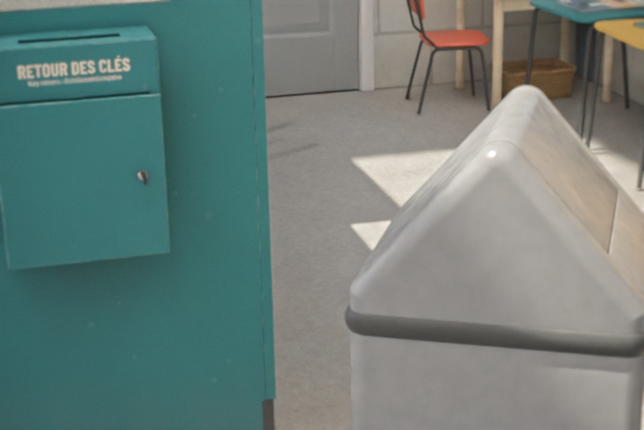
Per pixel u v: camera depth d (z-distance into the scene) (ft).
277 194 13.762
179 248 8.206
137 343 8.329
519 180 5.175
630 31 13.883
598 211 5.600
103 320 8.223
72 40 7.340
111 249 7.604
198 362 8.477
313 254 12.071
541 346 5.344
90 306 8.173
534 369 5.404
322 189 13.891
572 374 5.370
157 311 8.297
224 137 8.061
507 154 5.179
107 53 7.293
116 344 8.295
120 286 8.184
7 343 8.109
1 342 8.097
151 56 7.361
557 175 5.457
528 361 5.399
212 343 8.461
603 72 17.882
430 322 5.438
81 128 7.344
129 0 7.660
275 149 15.356
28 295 8.050
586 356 5.330
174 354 8.417
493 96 16.695
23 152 7.302
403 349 5.521
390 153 15.105
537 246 5.234
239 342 8.508
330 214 13.123
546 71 17.121
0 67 7.168
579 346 5.300
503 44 18.320
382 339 5.530
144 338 8.331
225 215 8.217
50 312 8.119
